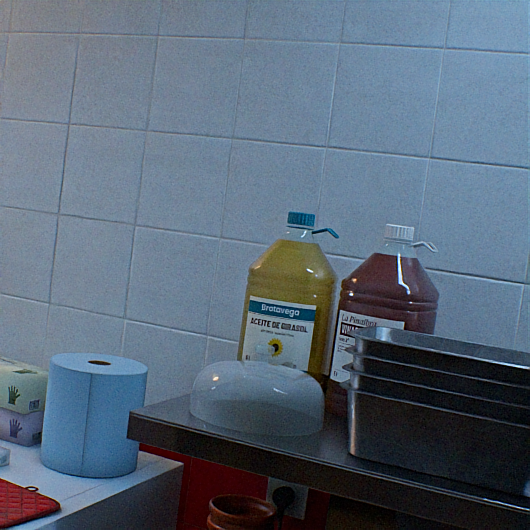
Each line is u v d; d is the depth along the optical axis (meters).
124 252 1.881
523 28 1.506
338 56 1.658
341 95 1.657
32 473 1.615
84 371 1.613
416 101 1.595
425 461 1.211
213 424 1.346
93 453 1.628
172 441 1.330
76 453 1.626
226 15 1.755
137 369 1.688
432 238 1.593
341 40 1.652
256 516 1.581
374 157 1.634
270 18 1.714
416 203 1.603
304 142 1.694
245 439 1.282
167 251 1.835
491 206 1.545
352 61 1.645
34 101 1.970
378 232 1.637
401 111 1.608
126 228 1.876
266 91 1.724
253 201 1.746
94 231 1.913
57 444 1.639
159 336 1.851
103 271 1.906
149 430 1.347
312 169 1.689
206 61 1.778
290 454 1.248
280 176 1.718
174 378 1.840
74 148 1.927
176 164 1.818
